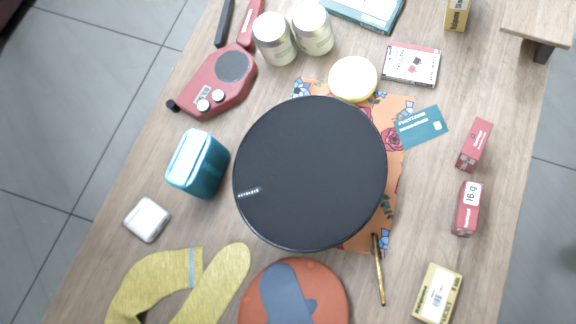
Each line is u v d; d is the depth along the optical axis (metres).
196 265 0.921
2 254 1.761
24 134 1.928
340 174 0.891
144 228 0.921
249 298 0.867
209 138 0.896
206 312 0.891
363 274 0.921
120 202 0.965
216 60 1.045
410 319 0.894
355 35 1.111
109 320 0.883
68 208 1.824
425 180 0.989
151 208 0.935
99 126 1.945
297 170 0.893
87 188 1.853
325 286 0.874
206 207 0.964
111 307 0.890
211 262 0.923
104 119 1.956
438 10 1.138
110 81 2.017
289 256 0.932
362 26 1.120
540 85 1.071
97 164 1.889
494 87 1.068
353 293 0.909
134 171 0.988
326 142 0.913
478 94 1.061
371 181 0.888
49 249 1.770
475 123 0.924
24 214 1.815
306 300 0.857
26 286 1.723
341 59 1.057
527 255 1.784
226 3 1.106
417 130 1.026
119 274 0.916
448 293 0.891
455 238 0.948
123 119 1.958
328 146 0.910
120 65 2.045
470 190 0.887
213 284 0.909
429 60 1.069
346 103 0.949
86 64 2.045
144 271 0.915
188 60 1.082
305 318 0.838
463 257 0.935
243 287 0.910
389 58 1.068
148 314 0.891
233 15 1.126
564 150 1.933
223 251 0.930
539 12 0.975
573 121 1.979
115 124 1.948
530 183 1.883
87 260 0.924
